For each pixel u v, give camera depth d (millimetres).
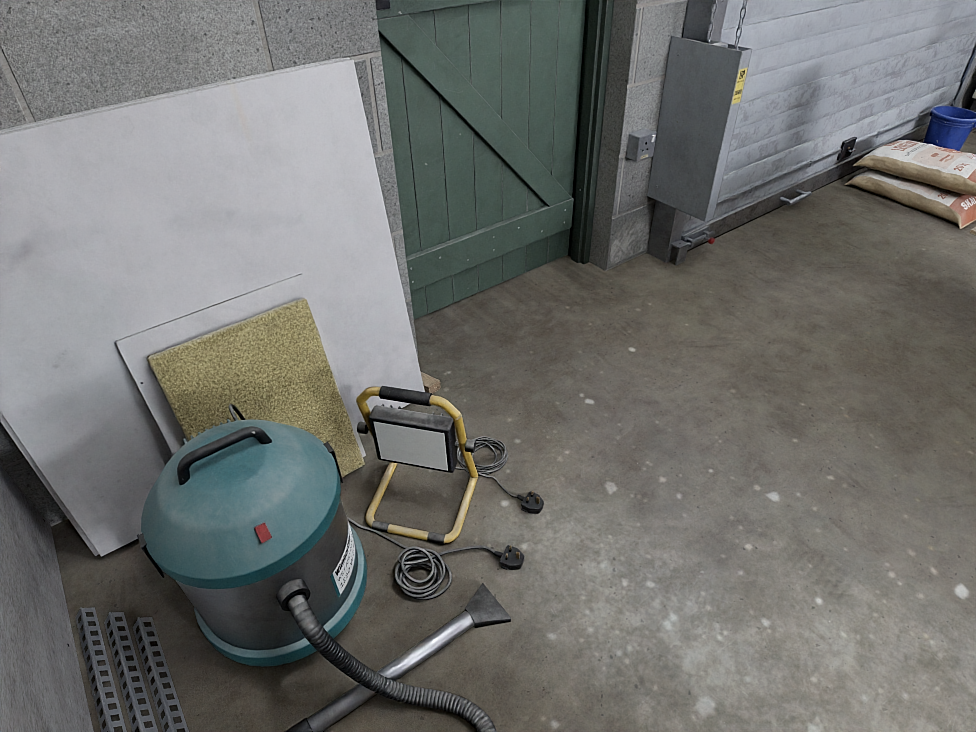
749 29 1957
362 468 1585
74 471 1264
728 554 1362
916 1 2520
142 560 1386
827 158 2732
